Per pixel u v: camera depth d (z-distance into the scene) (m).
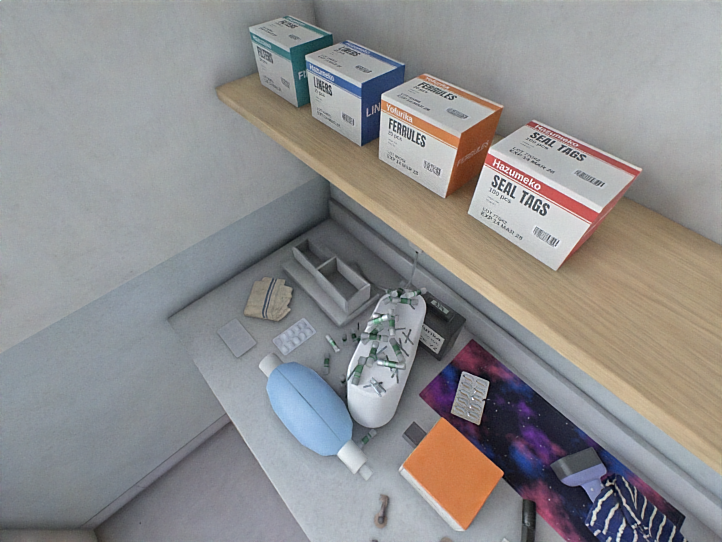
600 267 0.402
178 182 0.763
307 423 0.690
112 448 1.170
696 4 0.331
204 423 1.504
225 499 1.462
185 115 0.688
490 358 0.885
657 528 0.651
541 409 0.807
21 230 0.612
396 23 0.602
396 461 0.748
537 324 0.365
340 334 0.933
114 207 0.701
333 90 0.526
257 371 0.874
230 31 0.650
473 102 0.438
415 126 0.442
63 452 1.020
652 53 0.376
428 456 0.675
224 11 0.623
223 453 1.570
